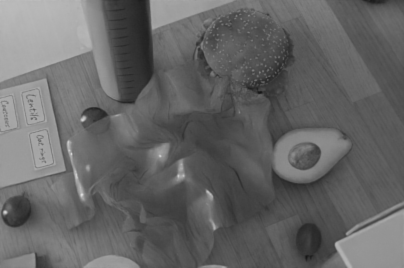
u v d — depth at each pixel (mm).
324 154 611
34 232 617
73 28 1810
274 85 636
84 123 640
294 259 596
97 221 620
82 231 616
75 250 608
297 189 628
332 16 719
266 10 726
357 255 451
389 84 677
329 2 728
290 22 718
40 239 614
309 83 681
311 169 604
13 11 1844
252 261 597
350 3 727
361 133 653
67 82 692
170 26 721
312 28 713
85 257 604
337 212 616
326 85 679
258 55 615
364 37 705
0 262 597
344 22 715
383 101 668
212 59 627
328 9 724
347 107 667
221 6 731
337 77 683
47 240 613
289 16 722
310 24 716
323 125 658
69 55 1769
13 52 1780
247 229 611
